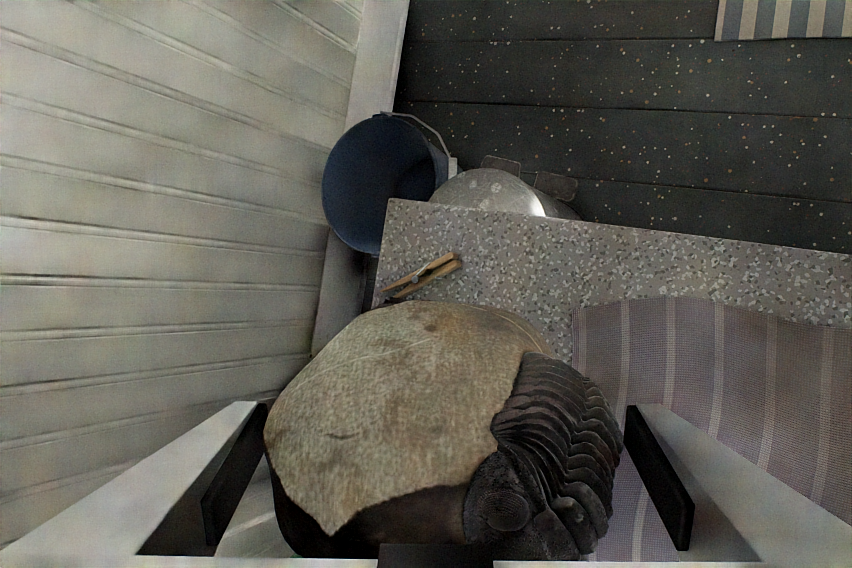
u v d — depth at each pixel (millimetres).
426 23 1544
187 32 1039
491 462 107
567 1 1377
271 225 1294
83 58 893
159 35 994
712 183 1228
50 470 953
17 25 808
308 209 1390
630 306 417
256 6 1160
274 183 1281
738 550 82
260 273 1289
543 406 118
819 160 1144
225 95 1132
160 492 92
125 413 1057
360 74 1460
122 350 1032
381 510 107
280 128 1270
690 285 401
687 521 97
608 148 1326
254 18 1161
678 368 402
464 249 477
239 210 1209
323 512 111
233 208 1194
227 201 1178
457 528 111
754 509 87
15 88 820
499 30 1451
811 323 369
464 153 1485
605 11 1337
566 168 1367
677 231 1257
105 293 987
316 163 1388
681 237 405
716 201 1224
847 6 1121
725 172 1218
